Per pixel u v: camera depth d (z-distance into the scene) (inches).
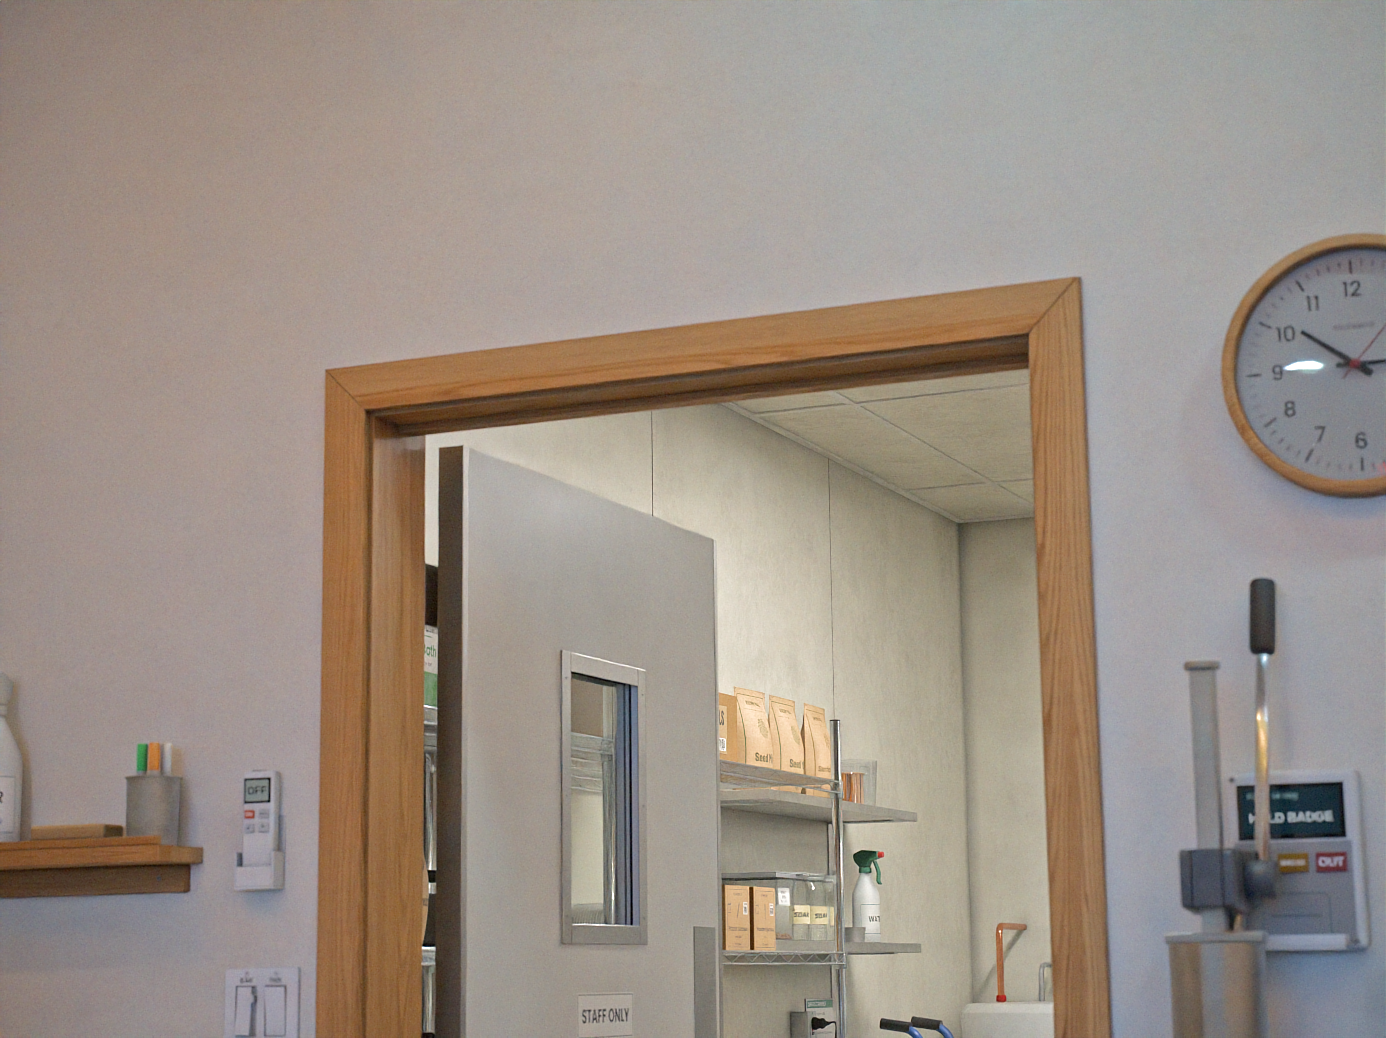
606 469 233.36
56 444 144.99
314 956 132.78
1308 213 117.52
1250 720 114.90
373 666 134.32
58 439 144.99
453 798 140.23
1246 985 106.03
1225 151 119.60
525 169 135.15
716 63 131.45
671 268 130.63
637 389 131.11
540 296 133.54
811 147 128.46
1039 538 119.60
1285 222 117.89
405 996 134.56
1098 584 118.77
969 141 124.99
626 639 161.39
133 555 141.57
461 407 134.76
